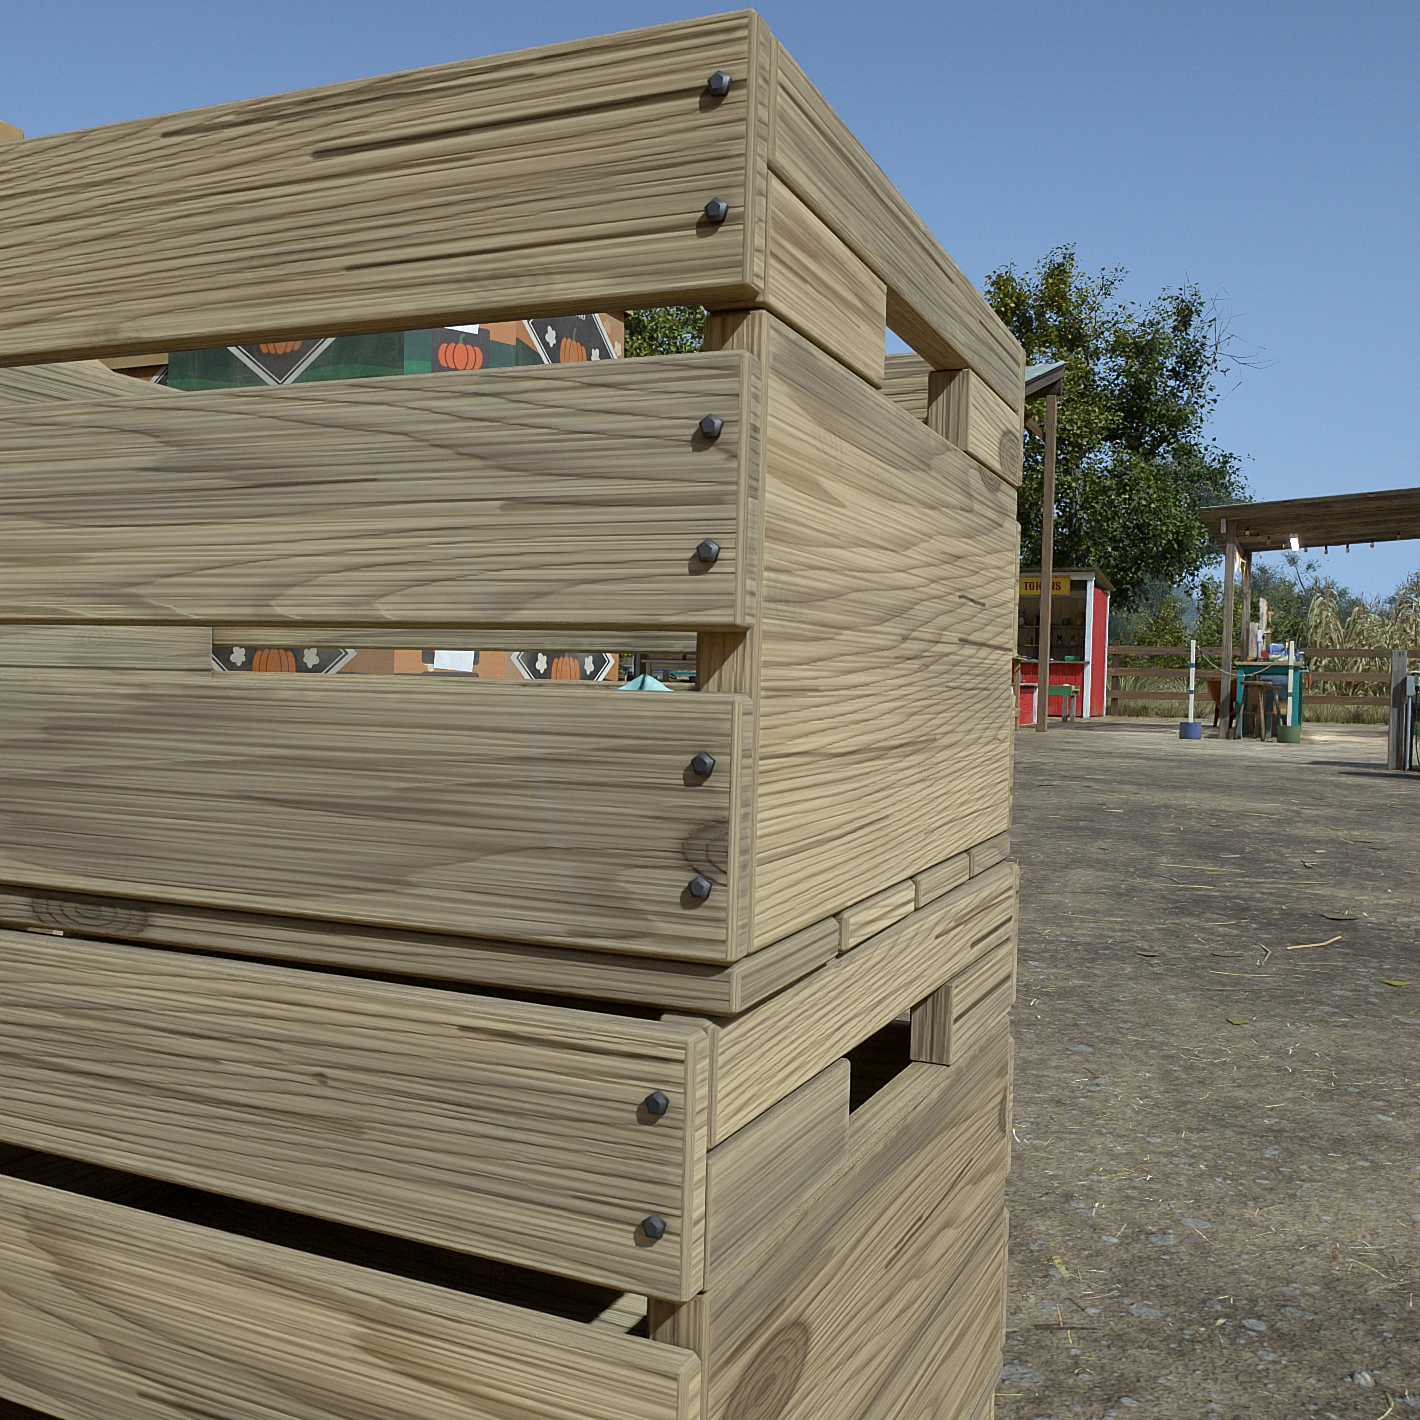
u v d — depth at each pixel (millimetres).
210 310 353
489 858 322
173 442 358
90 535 370
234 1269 350
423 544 328
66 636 661
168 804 361
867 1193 407
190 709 357
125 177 363
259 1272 347
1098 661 22754
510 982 324
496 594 320
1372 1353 1072
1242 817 5496
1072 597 23652
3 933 388
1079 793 6551
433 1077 323
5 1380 387
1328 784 7617
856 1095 606
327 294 338
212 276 352
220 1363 353
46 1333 380
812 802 344
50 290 374
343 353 3556
